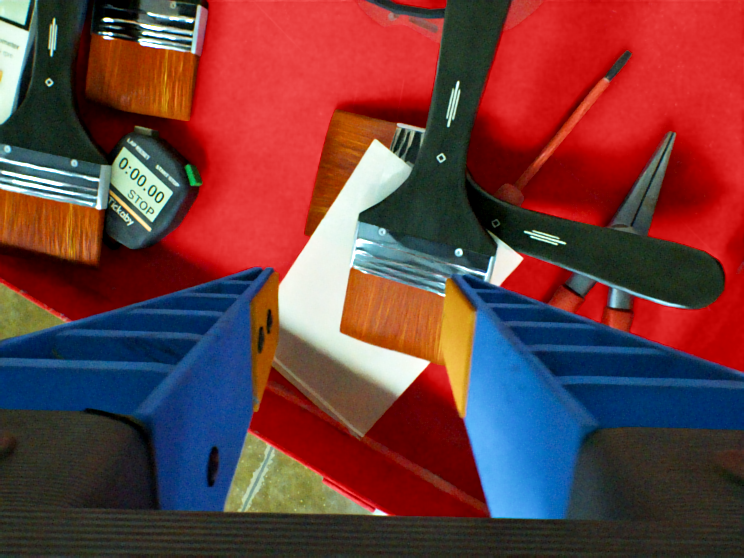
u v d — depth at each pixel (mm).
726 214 273
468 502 323
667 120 275
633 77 276
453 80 251
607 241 256
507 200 285
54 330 66
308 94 318
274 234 334
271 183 331
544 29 283
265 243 336
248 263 341
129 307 77
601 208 287
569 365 68
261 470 1272
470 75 247
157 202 330
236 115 331
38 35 312
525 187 295
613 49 277
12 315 1395
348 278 298
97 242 337
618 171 283
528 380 61
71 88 320
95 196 329
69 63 315
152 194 330
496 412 74
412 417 327
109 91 341
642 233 274
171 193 327
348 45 309
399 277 286
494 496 73
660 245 247
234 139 333
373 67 307
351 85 312
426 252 277
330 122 312
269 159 329
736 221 273
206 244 346
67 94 318
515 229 272
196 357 59
